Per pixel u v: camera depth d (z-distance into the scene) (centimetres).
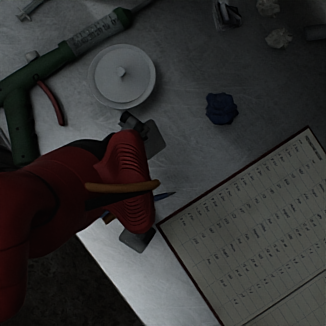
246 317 86.4
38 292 177.1
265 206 88.0
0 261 34.0
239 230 87.7
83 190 46.4
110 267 88.7
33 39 92.5
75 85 91.6
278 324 86.2
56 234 42.4
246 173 88.5
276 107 90.8
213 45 91.9
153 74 84.2
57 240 42.8
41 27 92.6
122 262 88.7
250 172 88.6
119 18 88.9
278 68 91.4
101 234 89.2
